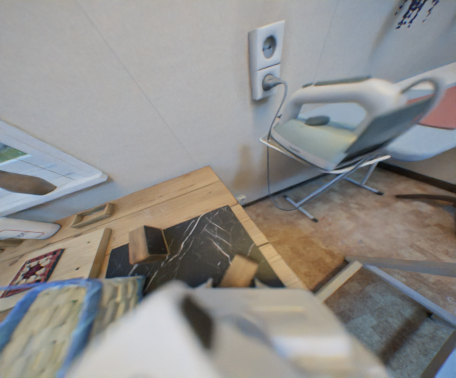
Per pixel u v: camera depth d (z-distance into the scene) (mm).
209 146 467
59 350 187
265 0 236
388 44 383
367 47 369
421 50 440
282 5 248
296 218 974
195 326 62
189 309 68
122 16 201
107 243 349
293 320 106
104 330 160
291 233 906
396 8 316
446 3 345
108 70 241
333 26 302
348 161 222
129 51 231
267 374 56
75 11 185
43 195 373
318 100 210
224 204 358
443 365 407
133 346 56
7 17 173
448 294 574
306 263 766
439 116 252
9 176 313
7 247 436
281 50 283
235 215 323
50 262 311
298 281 209
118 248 331
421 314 553
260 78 314
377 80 152
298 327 99
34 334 179
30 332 178
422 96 327
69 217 480
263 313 117
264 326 100
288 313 116
